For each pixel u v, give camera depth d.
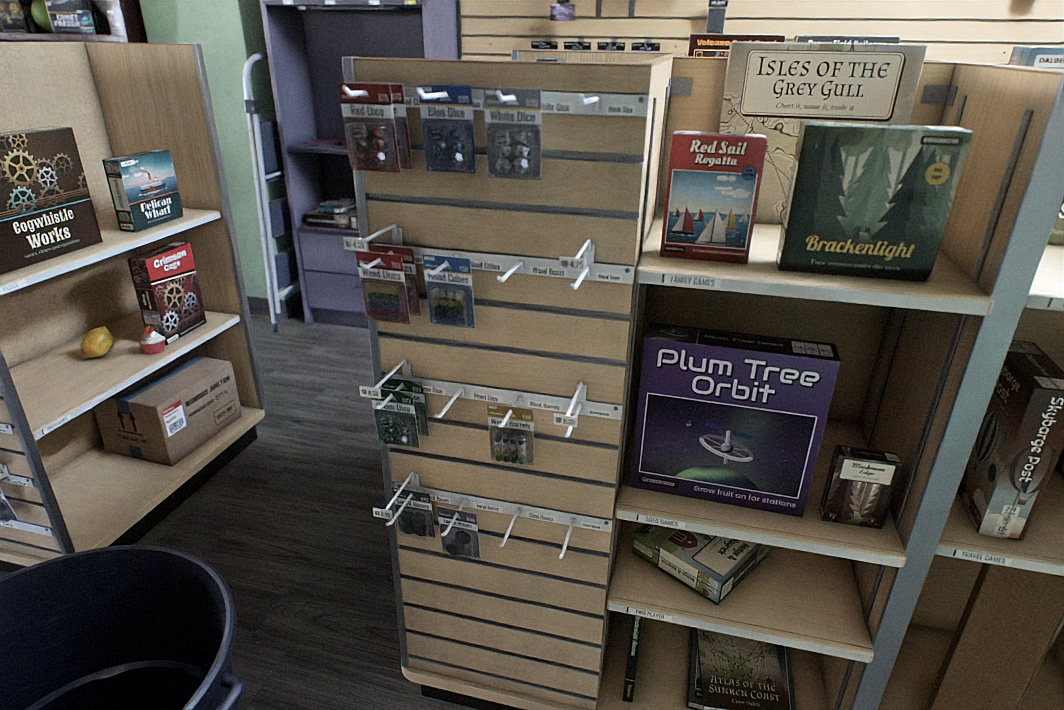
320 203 3.277
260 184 3.094
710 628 1.207
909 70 1.053
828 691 1.398
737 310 1.381
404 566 1.336
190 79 1.980
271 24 2.907
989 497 1.075
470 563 1.286
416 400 1.131
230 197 3.368
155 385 2.160
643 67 0.844
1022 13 2.483
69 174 1.688
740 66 1.107
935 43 2.599
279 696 1.537
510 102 0.901
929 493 1.012
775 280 0.921
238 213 3.396
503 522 1.222
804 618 1.212
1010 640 1.196
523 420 1.043
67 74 1.977
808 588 1.278
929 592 1.547
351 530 2.055
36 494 1.644
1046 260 1.024
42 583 1.118
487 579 1.293
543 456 1.137
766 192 1.180
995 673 1.233
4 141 1.523
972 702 1.279
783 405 1.058
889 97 1.075
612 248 0.953
